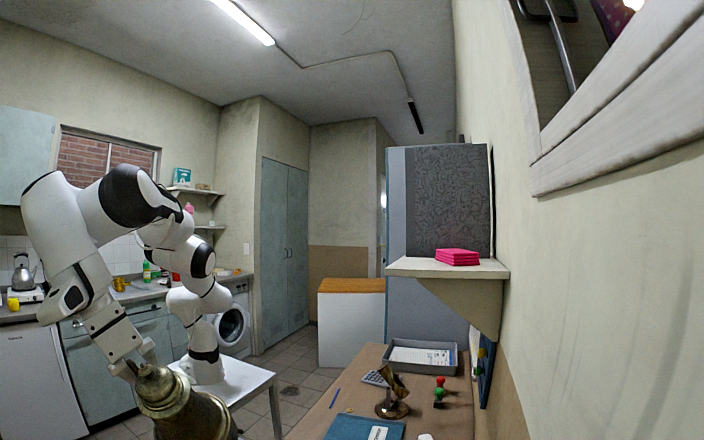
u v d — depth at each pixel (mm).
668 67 62
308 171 3678
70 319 1012
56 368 852
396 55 2001
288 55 1999
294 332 3293
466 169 742
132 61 1720
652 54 70
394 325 1426
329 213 3548
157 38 1522
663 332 78
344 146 3510
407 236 803
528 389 293
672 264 81
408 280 1412
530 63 286
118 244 1810
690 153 65
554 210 276
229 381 914
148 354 319
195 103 2553
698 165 60
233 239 2724
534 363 294
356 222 3412
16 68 854
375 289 2515
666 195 88
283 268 3099
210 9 1354
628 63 93
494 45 499
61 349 919
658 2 51
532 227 368
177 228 536
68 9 899
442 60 2019
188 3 1254
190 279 801
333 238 3515
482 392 584
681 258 74
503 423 372
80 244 257
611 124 129
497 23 428
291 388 2015
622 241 135
